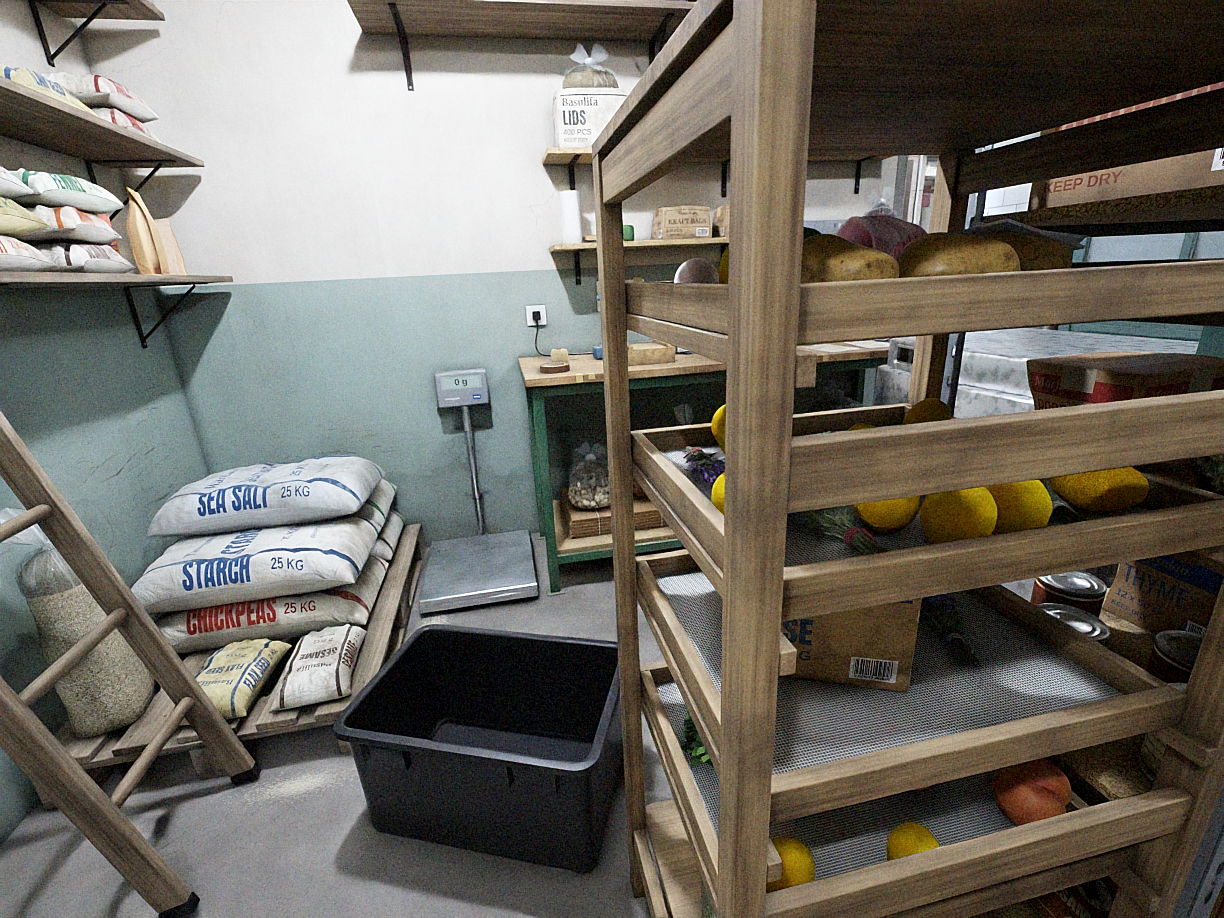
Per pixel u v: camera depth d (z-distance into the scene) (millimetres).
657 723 883
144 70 1942
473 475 2550
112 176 1968
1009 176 728
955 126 656
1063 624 706
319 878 1198
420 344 2398
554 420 2621
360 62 2060
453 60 2117
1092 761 788
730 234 345
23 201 1348
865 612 627
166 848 1280
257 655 1596
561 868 1194
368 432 2464
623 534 871
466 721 1583
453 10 1888
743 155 317
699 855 708
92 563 1201
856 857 689
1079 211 704
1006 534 483
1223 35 413
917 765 529
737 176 327
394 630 2012
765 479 362
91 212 1546
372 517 2142
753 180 309
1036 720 563
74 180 1458
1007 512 493
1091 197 747
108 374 1838
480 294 2387
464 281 2359
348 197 2181
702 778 806
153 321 2111
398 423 2479
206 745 1383
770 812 507
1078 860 642
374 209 2211
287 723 1458
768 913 506
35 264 1297
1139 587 1052
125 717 1444
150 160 1869
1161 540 505
